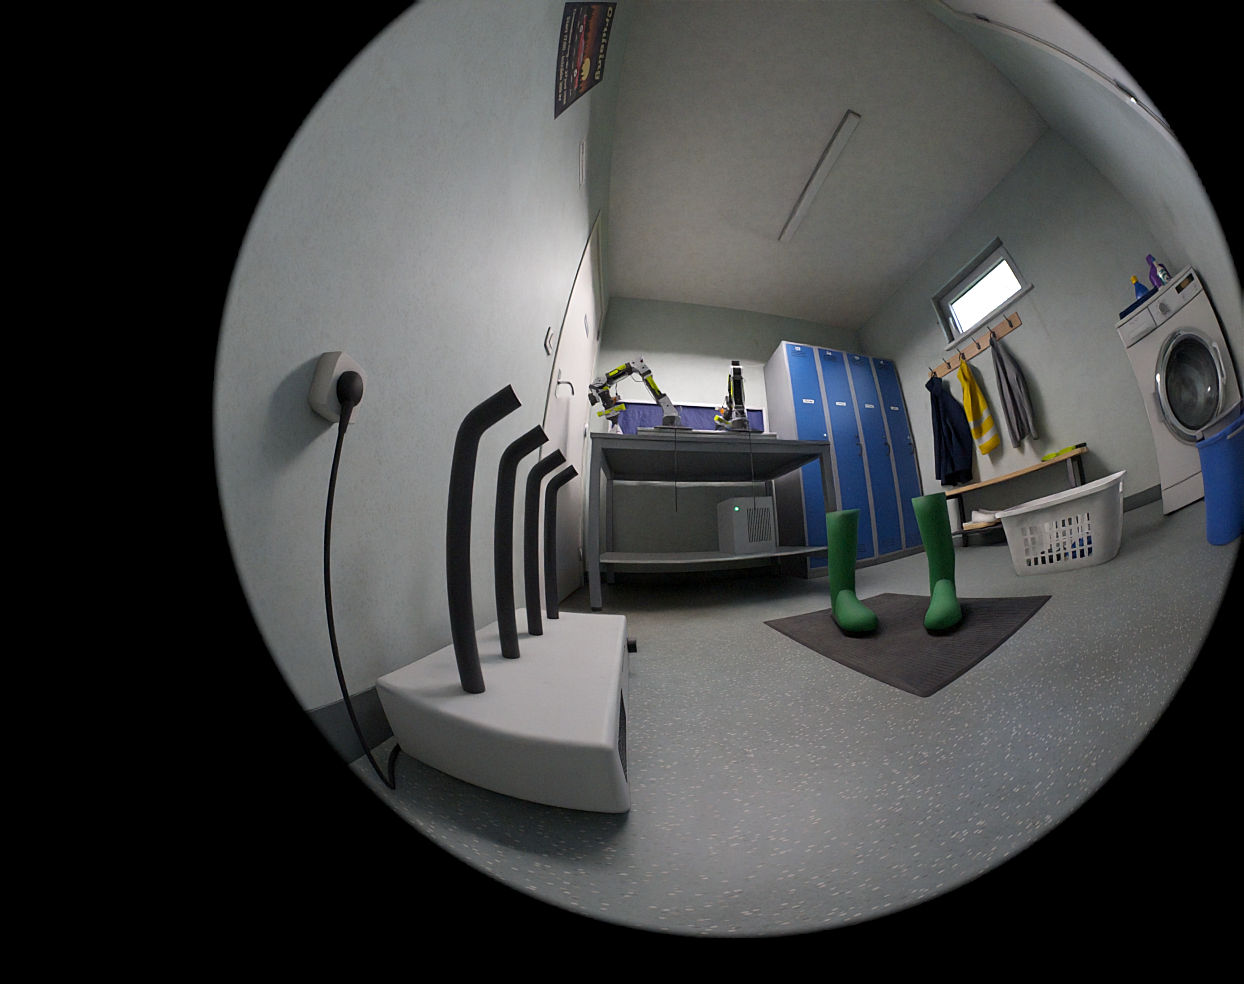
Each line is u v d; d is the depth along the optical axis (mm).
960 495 2073
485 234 489
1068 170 860
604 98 943
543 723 184
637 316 2829
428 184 247
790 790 195
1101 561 485
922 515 858
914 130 1321
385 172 143
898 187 1790
